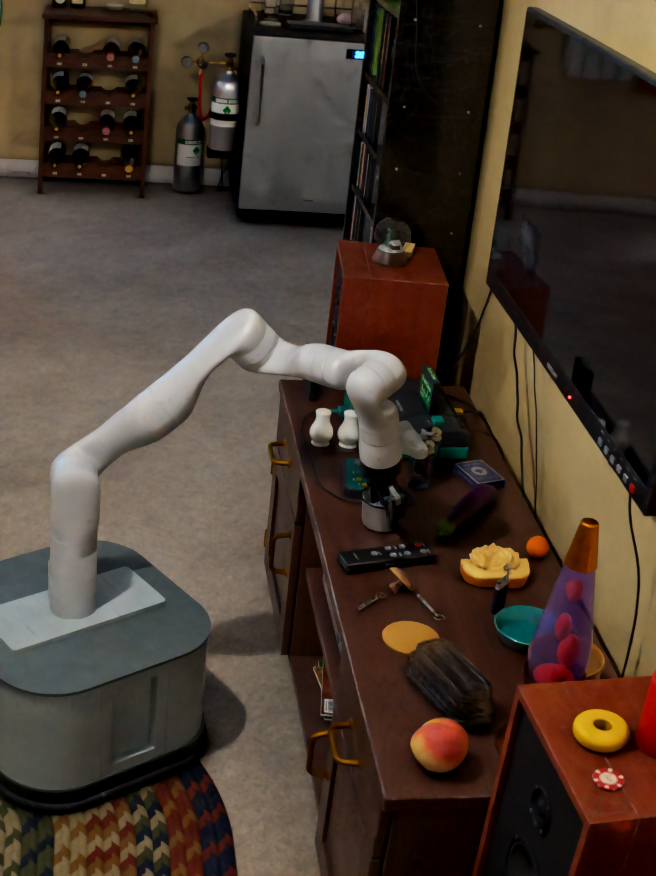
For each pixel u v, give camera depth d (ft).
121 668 8.006
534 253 8.118
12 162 20.675
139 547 11.177
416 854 6.200
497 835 5.808
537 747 5.382
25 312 15.656
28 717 7.802
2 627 8.190
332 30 18.809
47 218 18.991
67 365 14.392
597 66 7.072
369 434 7.429
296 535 9.150
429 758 6.046
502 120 10.312
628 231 6.612
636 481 6.422
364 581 7.642
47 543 11.072
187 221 19.448
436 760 6.037
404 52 10.323
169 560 11.043
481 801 6.042
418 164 10.753
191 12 20.043
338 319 10.185
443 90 10.500
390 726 6.449
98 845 7.910
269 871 7.894
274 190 19.272
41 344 14.840
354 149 11.989
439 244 11.086
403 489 8.691
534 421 9.342
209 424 13.434
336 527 8.172
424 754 6.056
